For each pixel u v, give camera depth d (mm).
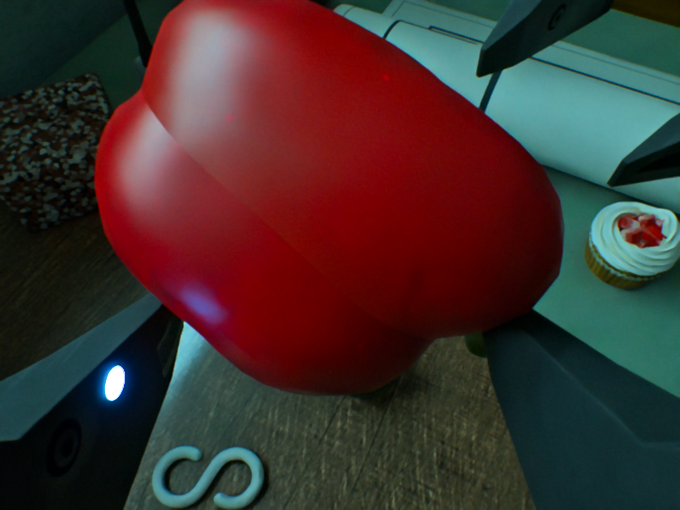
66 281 447
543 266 92
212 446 377
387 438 378
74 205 466
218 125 88
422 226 84
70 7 624
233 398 394
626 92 465
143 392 106
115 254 461
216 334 97
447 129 85
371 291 90
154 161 91
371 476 365
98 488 92
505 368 112
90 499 90
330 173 84
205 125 89
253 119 86
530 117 467
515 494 358
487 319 94
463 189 84
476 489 360
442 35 506
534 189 89
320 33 88
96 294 441
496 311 93
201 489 354
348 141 84
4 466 69
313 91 84
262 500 358
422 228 85
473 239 85
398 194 84
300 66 85
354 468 368
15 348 416
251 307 92
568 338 100
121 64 597
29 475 74
